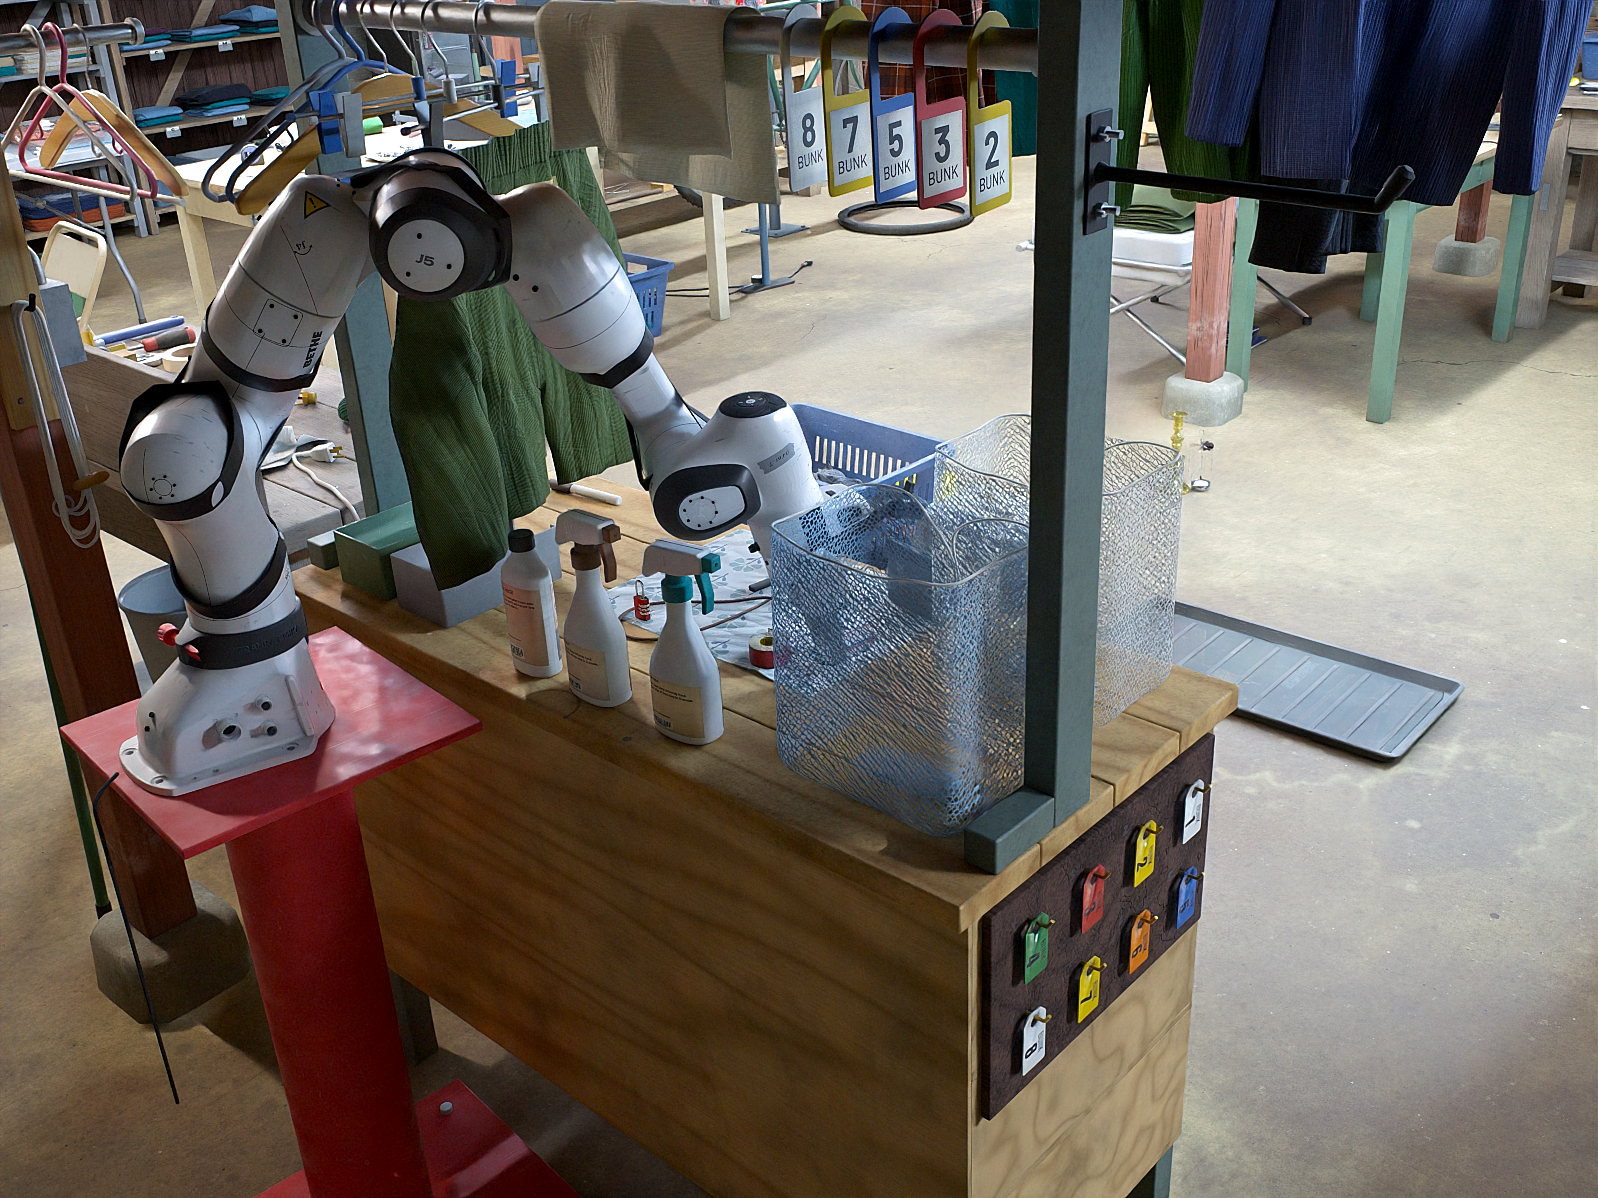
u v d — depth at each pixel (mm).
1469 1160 2216
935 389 5367
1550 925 2670
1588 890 2750
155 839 2570
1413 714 3294
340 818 1757
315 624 2153
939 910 1431
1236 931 2694
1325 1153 2240
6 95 7879
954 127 1367
